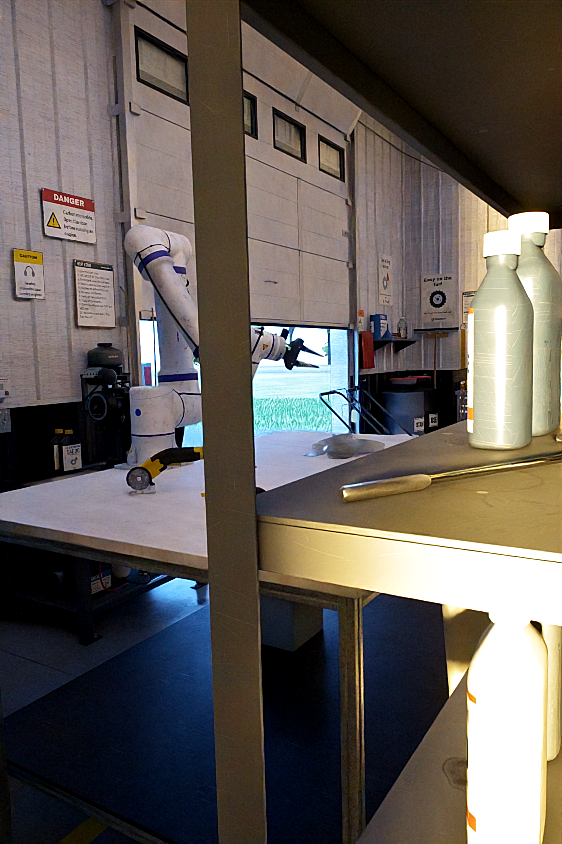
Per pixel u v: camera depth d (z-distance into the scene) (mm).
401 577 314
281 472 2177
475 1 417
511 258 560
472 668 527
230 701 375
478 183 793
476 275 7489
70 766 1700
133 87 3842
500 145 713
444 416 7859
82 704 2005
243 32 4589
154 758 1725
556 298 652
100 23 3703
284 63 5079
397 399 6933
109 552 1441
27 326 3346
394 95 554
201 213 351
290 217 5436
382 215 7295
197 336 2211
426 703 1958
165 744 1786
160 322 2432
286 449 2705
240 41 328
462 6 423
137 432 2295
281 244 5325
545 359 629
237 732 374
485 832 521
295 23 410
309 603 1173
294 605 2316
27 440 3366
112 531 1486
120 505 1748
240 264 341
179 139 4207
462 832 567
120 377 3756
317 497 394
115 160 3804
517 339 546
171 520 1572
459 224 7523
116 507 1726
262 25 386
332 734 1812
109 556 1454
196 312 2243
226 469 359
